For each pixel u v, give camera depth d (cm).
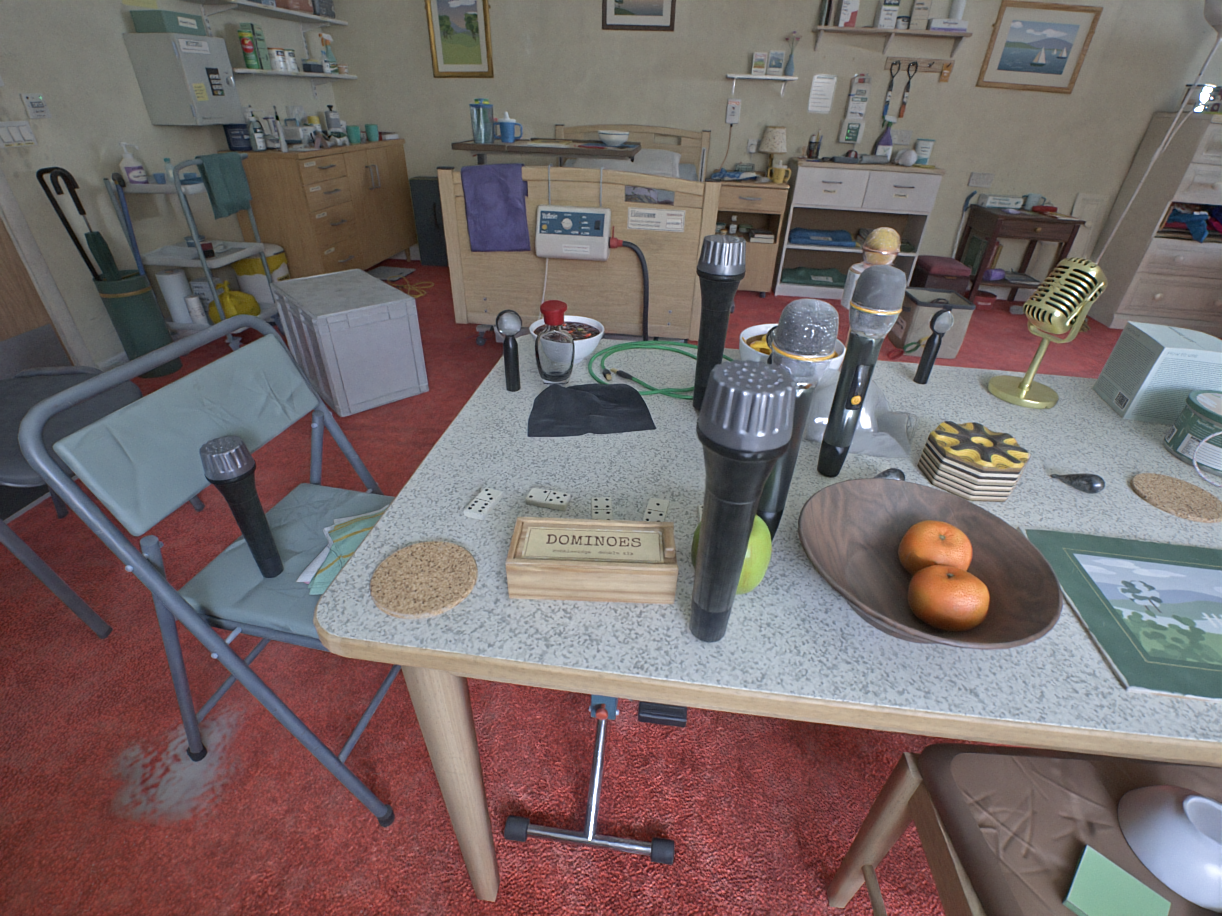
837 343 92.6
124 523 71.7
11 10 196.3
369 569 54.8
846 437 67.0
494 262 220.9
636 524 54.8
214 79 259.3
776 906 93.0
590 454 73.7
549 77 368.0
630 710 123.1
